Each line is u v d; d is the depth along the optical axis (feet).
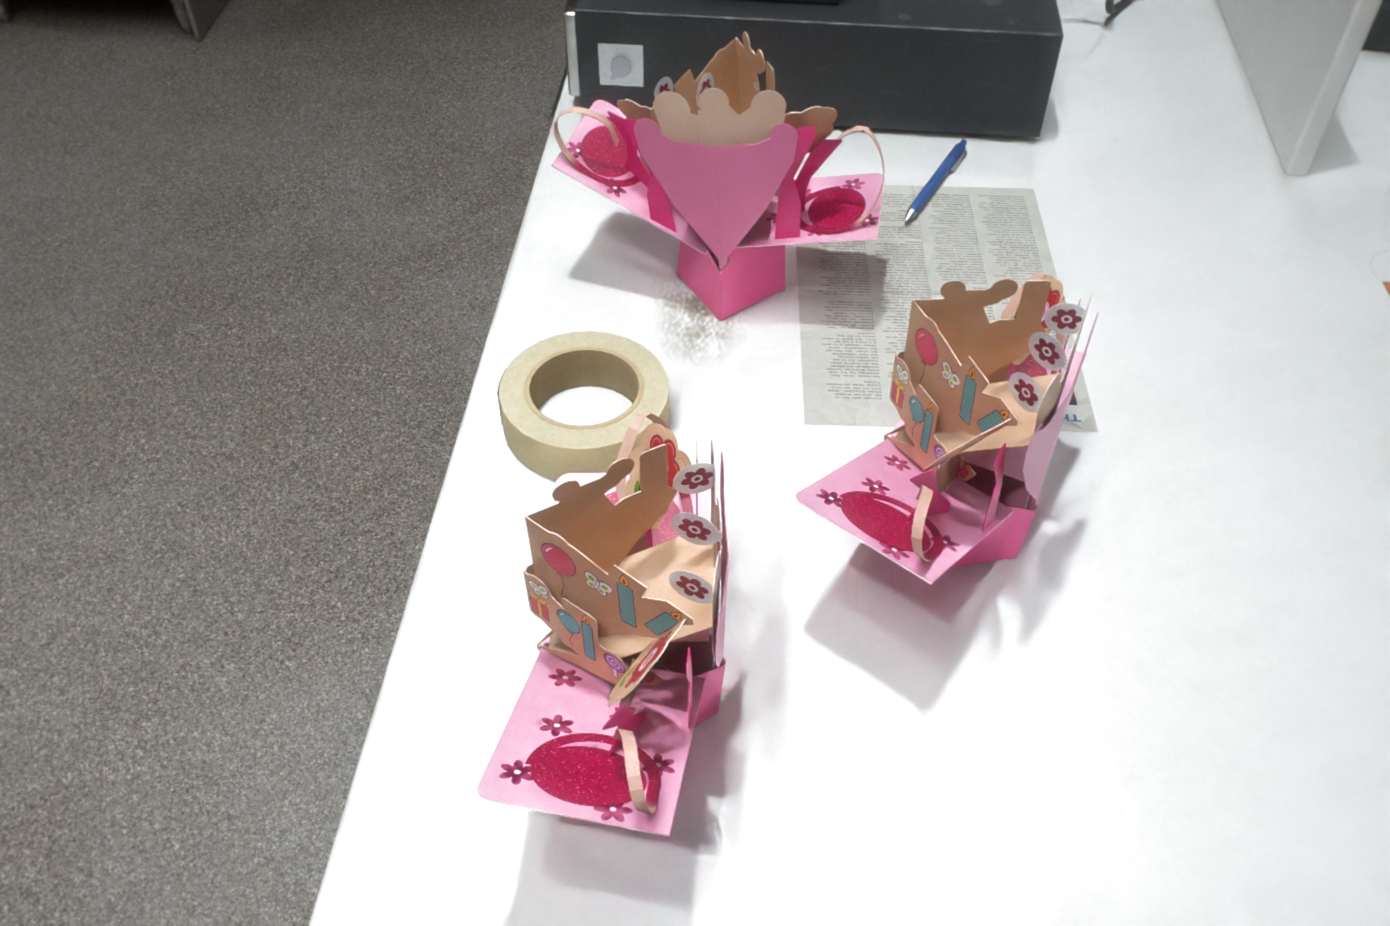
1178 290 3.314
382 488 6.595
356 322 7.479
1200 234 3.480
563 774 1.968
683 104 2.782
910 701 2.453
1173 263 3.391
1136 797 2.321
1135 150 3.755
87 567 6.217
